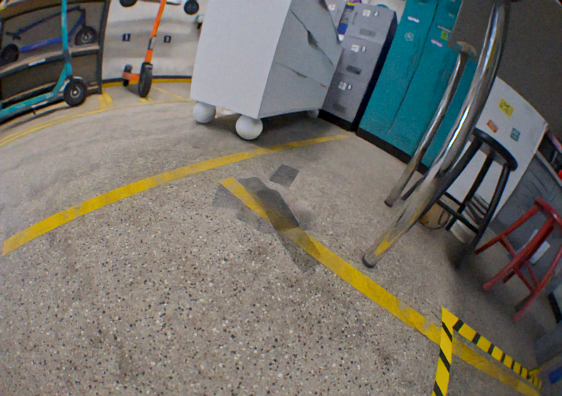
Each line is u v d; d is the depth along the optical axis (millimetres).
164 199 396
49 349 73
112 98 991
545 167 520
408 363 220
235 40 559
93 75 1139
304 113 1944
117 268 234
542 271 611
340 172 820
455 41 310
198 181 486
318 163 825
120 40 1134
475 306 351
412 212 305
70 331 117
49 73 653
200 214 396
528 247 287
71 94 670
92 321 150
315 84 1208
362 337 262
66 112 641
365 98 1656
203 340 206
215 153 639
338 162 922
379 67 1478
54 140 408
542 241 291
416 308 329
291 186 598
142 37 1317
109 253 245
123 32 1093
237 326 239
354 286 352
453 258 538
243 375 182
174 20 1447
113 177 390
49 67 614
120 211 323
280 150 819
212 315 241
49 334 88
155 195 395
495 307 352
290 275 340
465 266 517
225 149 685
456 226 694
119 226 295
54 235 202
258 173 606
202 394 144
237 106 704
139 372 134
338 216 539
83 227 253
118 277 223
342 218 537
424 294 368
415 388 175
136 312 197
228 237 371
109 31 953
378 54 1292
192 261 303
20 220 159
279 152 799
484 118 826
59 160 348
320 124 1658
